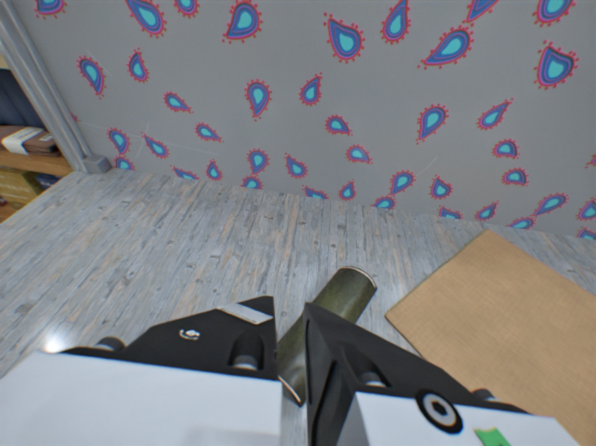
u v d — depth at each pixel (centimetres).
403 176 44.2
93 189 46.1
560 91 32.8
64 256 35.8
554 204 44.1
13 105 70.3
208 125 42.4
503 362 30.3
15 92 67.5
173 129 43.7
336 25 31.1
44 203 42.7
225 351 5.7
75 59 37.9
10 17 34.1
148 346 5.3
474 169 41.6
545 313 35.5
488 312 34.9
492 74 32.5
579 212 44.6
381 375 6.0
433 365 7.0
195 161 47.7
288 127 40.8
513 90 33.4
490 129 37.1
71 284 33.0
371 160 42.9
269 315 8.6
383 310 34.2
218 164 47.5
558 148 37.6
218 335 6.4
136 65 37.3
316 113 38.7
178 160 48.0
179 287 34.0
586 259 44.3
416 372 6.4
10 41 34.5
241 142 43.7
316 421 6.9
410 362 6.9
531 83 32.6
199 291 33.8
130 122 43.9
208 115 41.2
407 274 38.7
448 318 33.7
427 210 48.5
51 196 44.0
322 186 47.8
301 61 34.2
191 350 5.5
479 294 36.8
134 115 42.9
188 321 6.9
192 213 44.0
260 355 6.2
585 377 29.9
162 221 42.1
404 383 5.7
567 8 27.6
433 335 31.9
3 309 30.1
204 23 32.7
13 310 30.1
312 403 7.4
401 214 48.6
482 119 36.3
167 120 42.7
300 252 39.9
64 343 28.1
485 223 48.8
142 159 49.0
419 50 31.8
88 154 48.8
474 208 46.8
